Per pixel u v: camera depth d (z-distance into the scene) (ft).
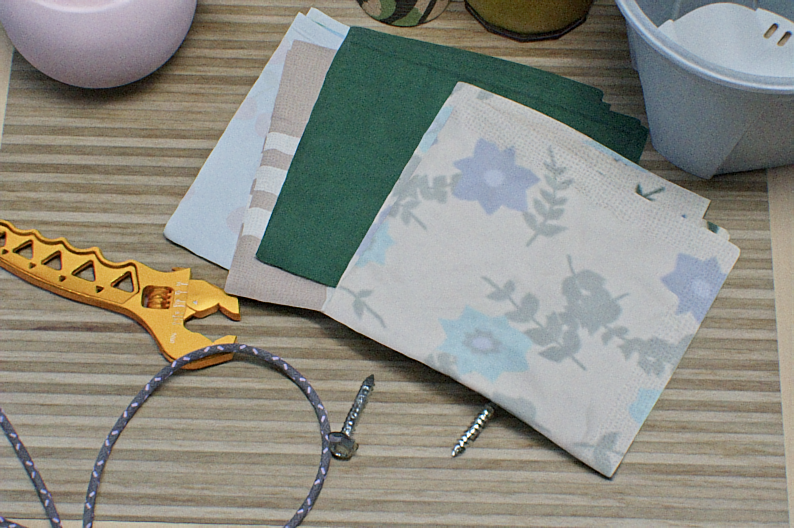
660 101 3.345
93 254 3.381
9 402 3.281
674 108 3.324
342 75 3.517
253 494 3.212
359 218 3.391
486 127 3.456
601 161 3.462
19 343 3.329
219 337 3.337
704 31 3.569
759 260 3.410
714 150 3.377
